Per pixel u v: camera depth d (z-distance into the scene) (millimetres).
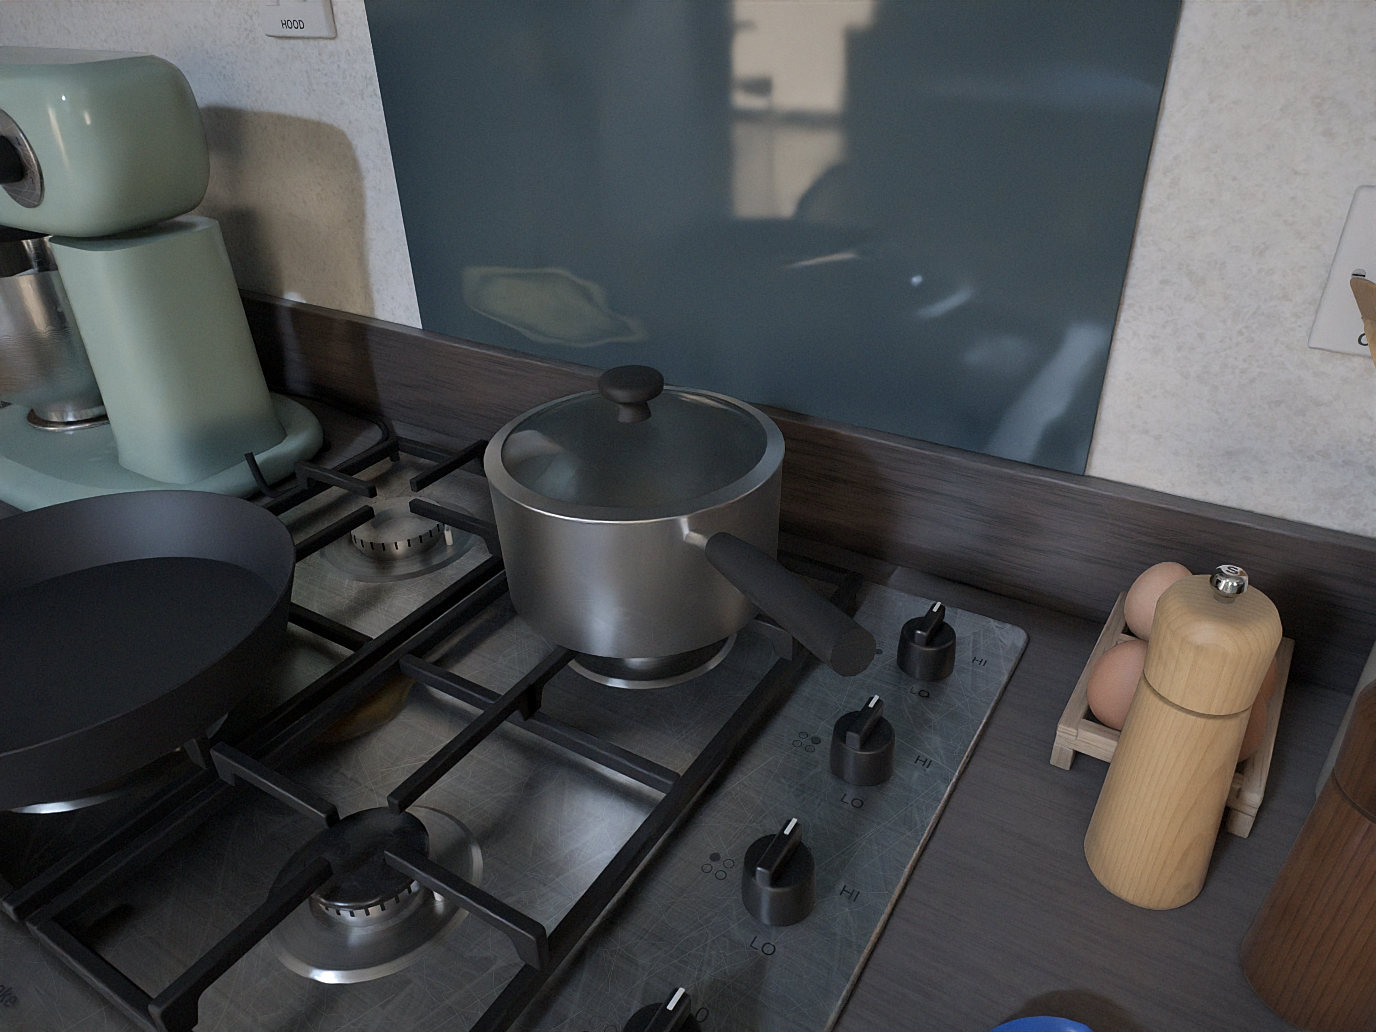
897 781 534
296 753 565
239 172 959
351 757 561
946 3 548
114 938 462
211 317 780
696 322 739
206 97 935
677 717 582
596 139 713
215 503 653
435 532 749
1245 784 491
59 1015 429
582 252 767
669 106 669
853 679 608
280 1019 424
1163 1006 425
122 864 476
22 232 815
